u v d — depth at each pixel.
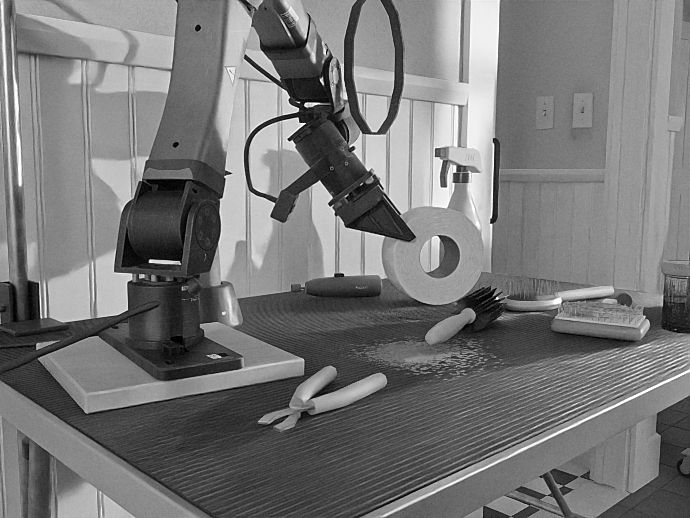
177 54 0.677
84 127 0.912
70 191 0.906
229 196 1.075
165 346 0.596
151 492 0.403
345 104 1.005
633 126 2.088
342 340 0.765
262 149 1.109
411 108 1.342
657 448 2.291
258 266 1.125
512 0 2.465
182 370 0.559
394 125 1.314
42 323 0.813
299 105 0.943
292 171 1.155
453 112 1.433
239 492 0.396
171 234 0.614
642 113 2.056
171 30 0.983
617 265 2.157
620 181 2.130
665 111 2.091
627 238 2.128
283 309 0.940
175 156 0.640
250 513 0.372
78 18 0.893
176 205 0.617
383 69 1.280
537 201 2.454
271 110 1.115
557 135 2.379
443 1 1.378
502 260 2.578
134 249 0.638
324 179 0.960
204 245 0.634
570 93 2.333
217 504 0.381
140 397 0.542
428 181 1.396
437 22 1.371
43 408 0.540
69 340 0.591
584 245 2.338
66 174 0.900
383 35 1.272
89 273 0.935
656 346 0.747
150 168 0.643
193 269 0.619
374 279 1.031
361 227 0.950
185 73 0.671
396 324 0.849
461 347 0.737
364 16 1.235
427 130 1.380
